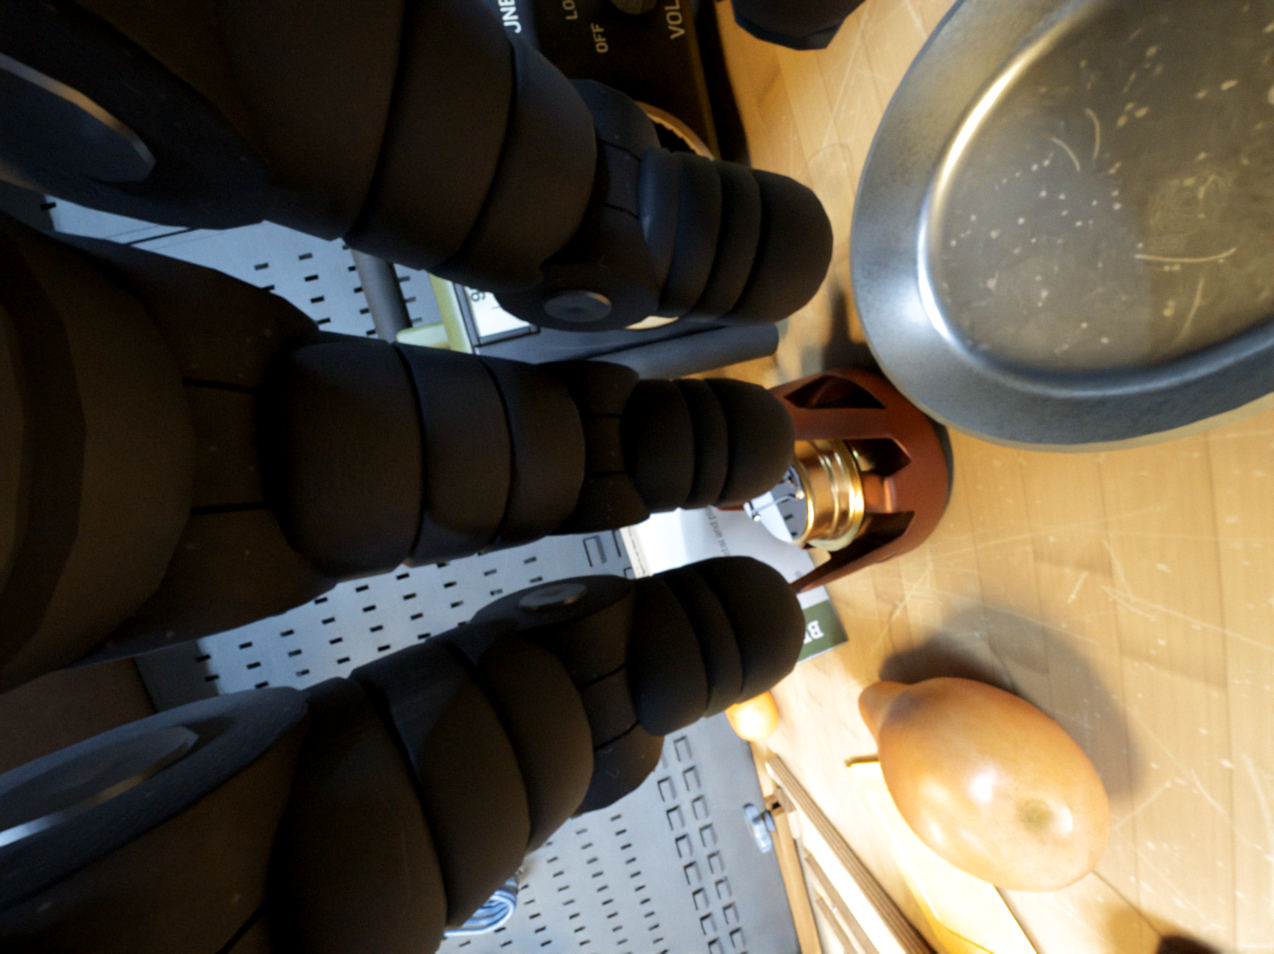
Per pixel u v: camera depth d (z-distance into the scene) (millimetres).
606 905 514
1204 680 94
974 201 107
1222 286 70
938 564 169
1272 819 87
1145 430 73
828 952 402
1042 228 95
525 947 495
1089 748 125
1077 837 106
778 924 567
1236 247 67
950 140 105
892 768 138
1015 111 92
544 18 174
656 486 51
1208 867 101
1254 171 63
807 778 377
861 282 130
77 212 373
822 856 346
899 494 145
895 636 208
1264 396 57
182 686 410
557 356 204
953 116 101
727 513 280
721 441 51
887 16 122
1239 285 68
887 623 211
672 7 184
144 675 403
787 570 266
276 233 410
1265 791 87
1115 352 88
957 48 87
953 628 170
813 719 331
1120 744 116
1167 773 106
